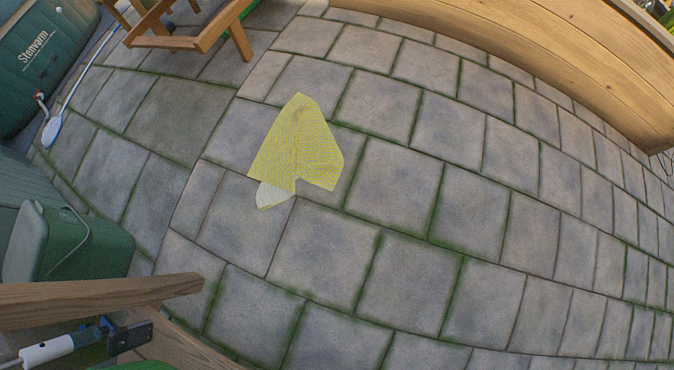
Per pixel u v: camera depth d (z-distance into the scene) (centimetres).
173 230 71.2
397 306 63.3
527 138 79.3
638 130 71.1
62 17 81.2
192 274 62.7
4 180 39.5
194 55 94.9
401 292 64.6
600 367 48.7
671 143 60.0
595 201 70.8
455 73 88.2
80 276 43.4
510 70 90.3
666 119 54.2
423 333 60.5
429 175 75.0
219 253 68.1
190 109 84.6
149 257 67.1
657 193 70.4
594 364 49.7
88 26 107.7
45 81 87.5
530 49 78.0
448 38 95.3
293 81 86.9
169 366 34.1
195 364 35.9
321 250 68.5
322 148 77.9
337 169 75.2
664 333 46.8
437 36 95.5
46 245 31.8
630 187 72.1
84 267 44.9
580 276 62.0
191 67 92.3
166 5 76.8
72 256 39.4
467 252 67.4
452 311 62.2
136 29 68.8
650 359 44.3
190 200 73.3
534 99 85.5
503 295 62.6
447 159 76.6
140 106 87.1
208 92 86.8
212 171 76.3
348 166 76.1
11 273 26.7
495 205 71.6
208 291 64.4
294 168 74.4
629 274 59.5
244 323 61.8
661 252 60.3
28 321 13.3
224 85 87.9
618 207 69.3
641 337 49.1
